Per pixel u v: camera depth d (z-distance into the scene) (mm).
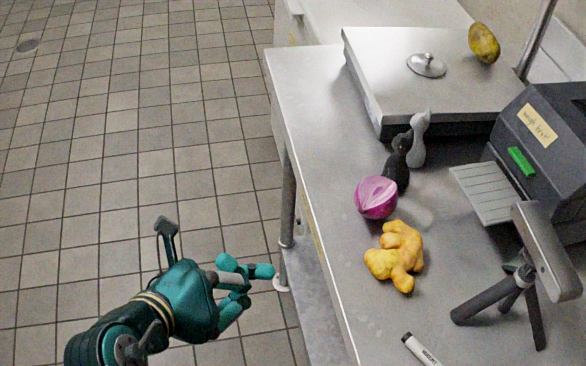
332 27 1297
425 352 681
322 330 1444
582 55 1153
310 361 1382
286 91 1018
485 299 707
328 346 1416
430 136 963
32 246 1726
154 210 1911
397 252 758
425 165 934
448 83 974
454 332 726
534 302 691
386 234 783
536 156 761
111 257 1753
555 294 592
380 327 716
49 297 1613
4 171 1927
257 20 2869
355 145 942
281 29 1729
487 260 816
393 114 888
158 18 2786
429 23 1384
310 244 1626
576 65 1182
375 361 683
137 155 2078
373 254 758
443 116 917
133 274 1725
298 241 1627
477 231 851
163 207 1926
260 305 1725
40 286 1632
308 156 908
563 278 596
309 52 1119
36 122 2132
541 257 617
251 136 2233
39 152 2019
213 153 2140
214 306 547
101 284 1680
